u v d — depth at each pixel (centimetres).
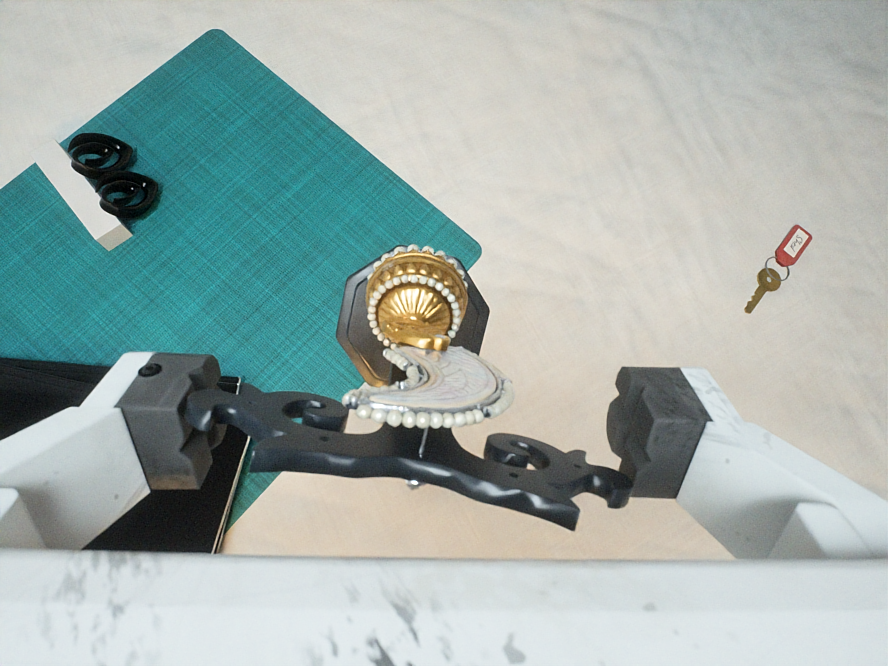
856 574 5.3
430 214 48.3
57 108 47.1
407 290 13.2
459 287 13.9
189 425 8.7
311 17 52.4
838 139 55.8
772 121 55.4
